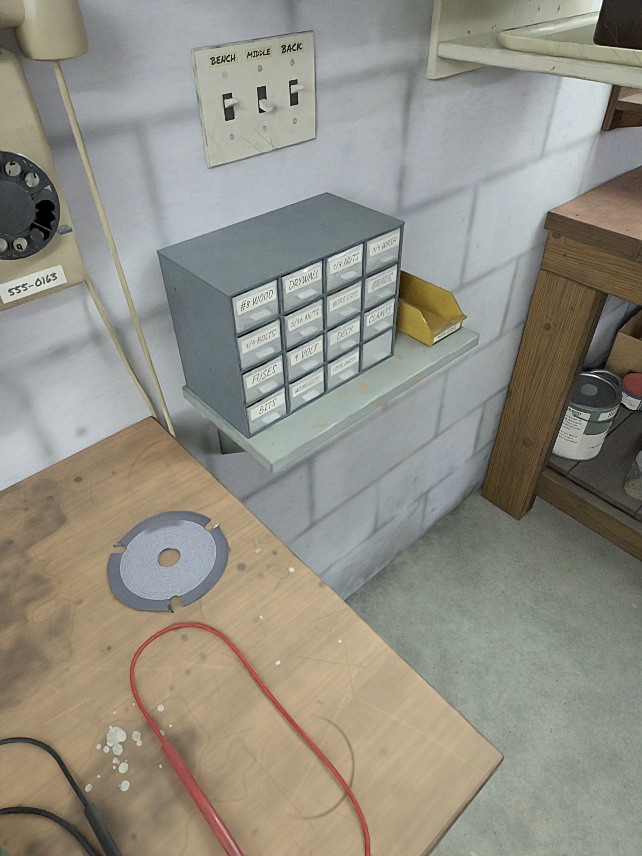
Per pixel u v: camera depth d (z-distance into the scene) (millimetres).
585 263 1191
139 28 526
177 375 759
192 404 768
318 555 1296
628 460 1613
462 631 1455
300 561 582
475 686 1351
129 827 414
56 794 430
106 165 566
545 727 1281
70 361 645
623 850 1111
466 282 1140
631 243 1101
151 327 695
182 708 475
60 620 537
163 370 739
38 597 556
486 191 1030
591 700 1322
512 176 1063
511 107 958
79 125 532
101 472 681
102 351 666
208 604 547
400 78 764
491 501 1765
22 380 618
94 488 662
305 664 501
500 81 906
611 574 1572
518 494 1660
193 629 528
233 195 680
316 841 405
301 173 732
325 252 628
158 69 554
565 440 1587
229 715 471
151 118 573
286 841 406
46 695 485
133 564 579
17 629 531
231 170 662
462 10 760
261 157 681
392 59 740
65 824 413
